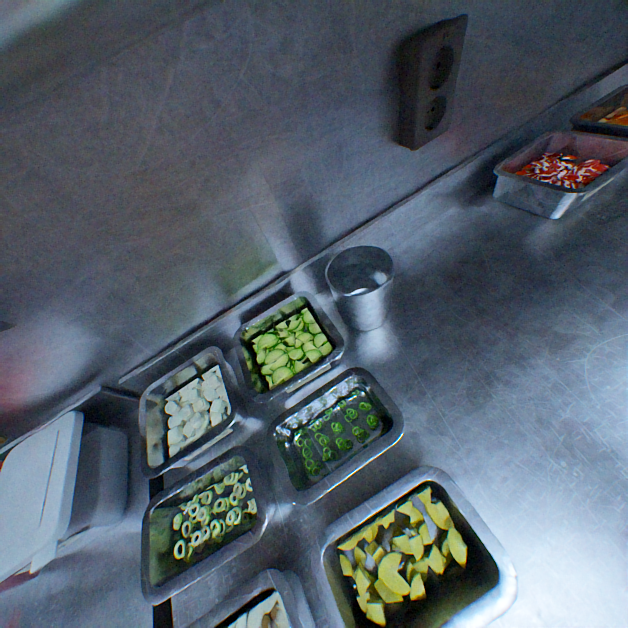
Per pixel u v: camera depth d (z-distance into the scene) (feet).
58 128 0.688
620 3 1.290
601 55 1.480
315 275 1.538
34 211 0.779
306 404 1.066
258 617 0.814
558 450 0.893
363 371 1.069
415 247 1.641
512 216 1.535
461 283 1.387
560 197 1.319
